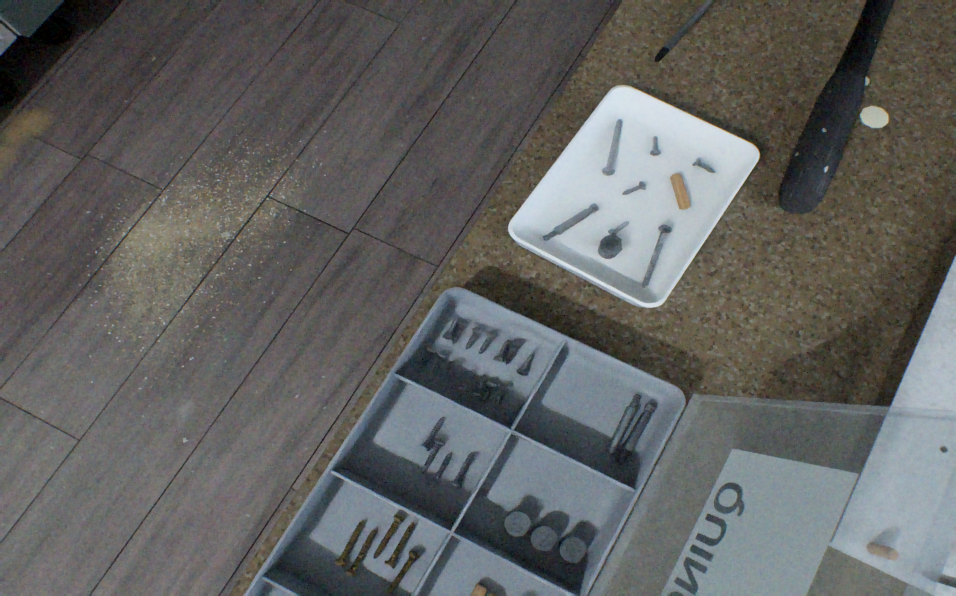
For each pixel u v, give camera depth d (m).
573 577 0.365
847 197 0.437
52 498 1.102
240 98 1.323
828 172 0.412
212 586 1.062
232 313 1.194
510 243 0.428
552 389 0.397
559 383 0.398
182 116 1.312
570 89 0.461
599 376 0.399
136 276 1.215
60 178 1.273
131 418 1.140
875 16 0.439
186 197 1.261
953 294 0.398
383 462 0.385
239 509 1.097
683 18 0.478
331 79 1.336
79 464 1.118
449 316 0.410
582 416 0.392
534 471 0.383
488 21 1.375
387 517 0.376
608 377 0.399
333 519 0.375
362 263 1.222
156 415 1.142
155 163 1.282
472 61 1.349
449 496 0.379
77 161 1.283
